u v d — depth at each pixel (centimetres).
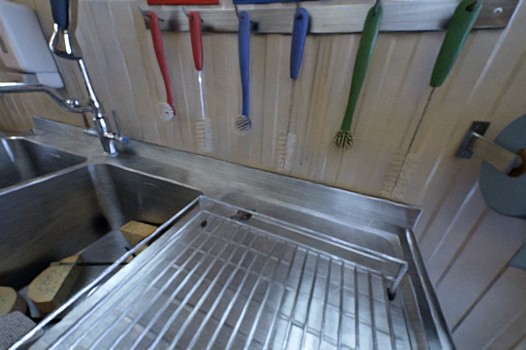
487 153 33.7
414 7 34.6
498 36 33.1
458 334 56.9
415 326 31.0
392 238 46.0
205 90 56.4
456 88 37.1
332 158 50.5
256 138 56.4
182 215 65.8
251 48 47.3
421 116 40.6
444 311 55.7
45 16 68.0
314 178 54.4
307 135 50.5
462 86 36.7
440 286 53.3
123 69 64.4
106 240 76.4
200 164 66.2
